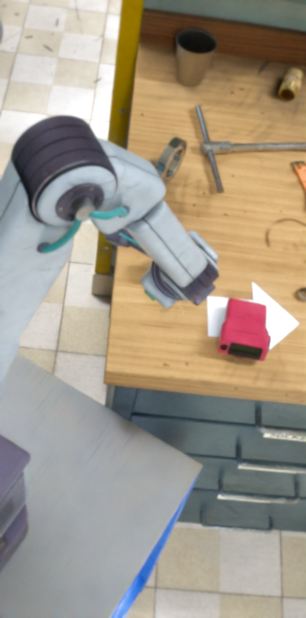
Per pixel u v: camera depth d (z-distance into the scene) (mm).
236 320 1075
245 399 1173
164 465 1117
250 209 1240
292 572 1815
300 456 1347
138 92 1364
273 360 1085
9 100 2596
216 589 1771
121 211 584
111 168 553
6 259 589
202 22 1395
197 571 1790
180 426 1266
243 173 1283
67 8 2921
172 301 879
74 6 2934
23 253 592
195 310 1116
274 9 1396
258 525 1679
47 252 591
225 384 1061
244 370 1070
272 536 1860
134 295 1118
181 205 1226
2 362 709
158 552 1439
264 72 1441
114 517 1064
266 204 1251
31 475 1083
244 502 1558
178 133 1318
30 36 2800
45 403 1148
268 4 1388
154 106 1348
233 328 1064
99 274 2114
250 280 1159
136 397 1187
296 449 1322
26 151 549
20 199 551
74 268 2237
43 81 2670
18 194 552
